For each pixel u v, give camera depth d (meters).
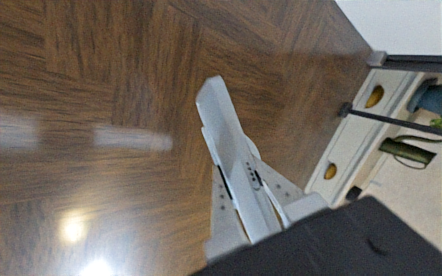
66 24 0.197
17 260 0.271
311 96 0.540
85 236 0.313
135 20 0.226
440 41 0.478
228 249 0.093
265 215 0.136
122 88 0.247
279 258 0.072
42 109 0.214
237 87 0.361
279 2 0.334
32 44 0.190
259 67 0.372
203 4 0.262
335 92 0.616
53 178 0.249
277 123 0.501
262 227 0.138
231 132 0.132
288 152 0.617
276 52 0.382
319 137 0.710
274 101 0.450
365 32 0.523
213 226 0.108
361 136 0.843
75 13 0.197
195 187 0.418
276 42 0.370
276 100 0.453
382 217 0.072
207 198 0.464
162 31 0.246
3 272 0.268
